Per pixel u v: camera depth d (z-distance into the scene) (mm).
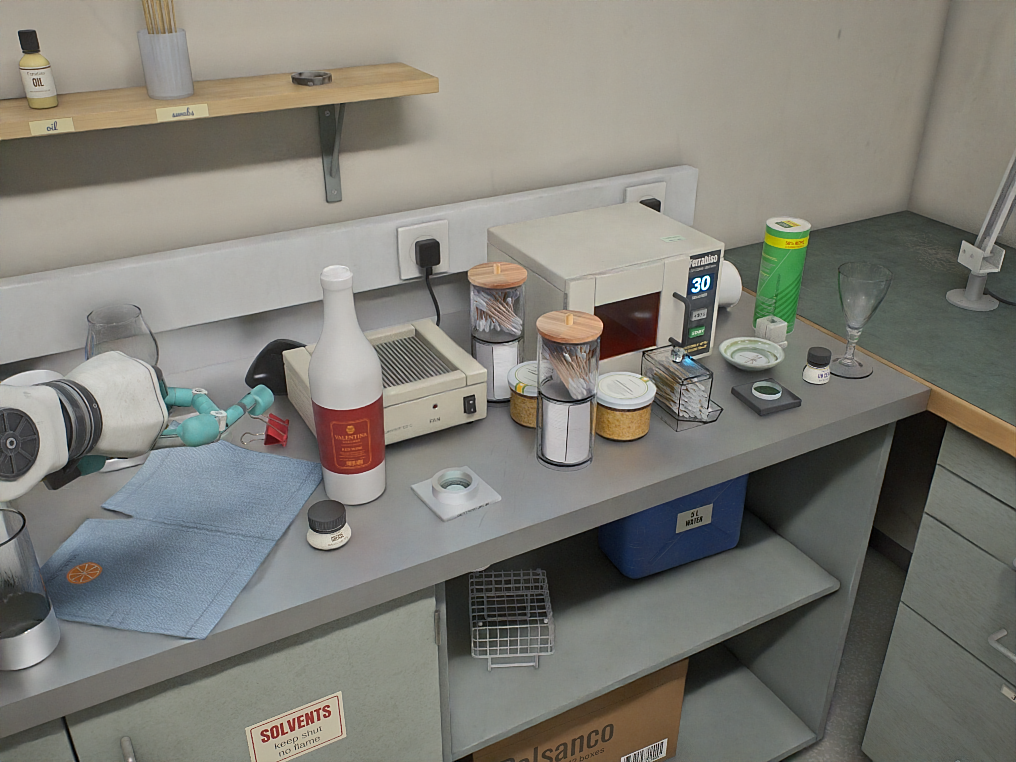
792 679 1783
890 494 2315
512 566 1633
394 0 1335
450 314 1586
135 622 938
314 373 1039
